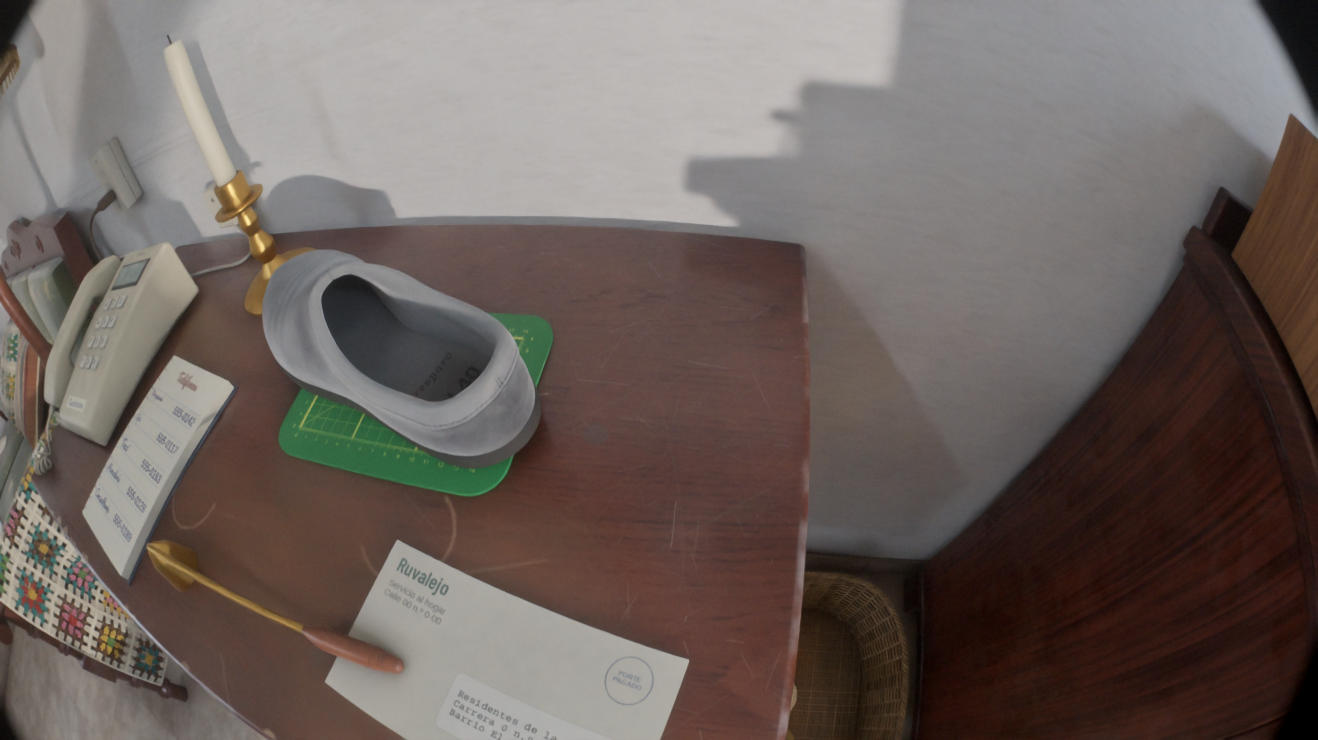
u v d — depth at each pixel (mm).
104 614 514
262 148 387
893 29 241
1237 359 188
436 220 443
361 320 330
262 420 298
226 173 294
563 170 382
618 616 218
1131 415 336
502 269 374
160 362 351
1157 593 247
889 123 294
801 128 316
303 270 294
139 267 332
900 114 287
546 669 202
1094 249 307
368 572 232
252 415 302
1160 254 278
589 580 230
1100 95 212
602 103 330
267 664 195
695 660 203
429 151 381
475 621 216
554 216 420
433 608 220
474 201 419
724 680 197
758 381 296
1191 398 247
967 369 457
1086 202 280
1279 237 128
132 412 313
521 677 199
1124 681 248
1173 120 189
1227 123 154
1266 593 114
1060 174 274
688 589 224
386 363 301
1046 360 418
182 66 210
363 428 286
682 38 281
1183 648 189
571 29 286
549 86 324
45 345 349
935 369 469
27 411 601
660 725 185
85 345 301
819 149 325
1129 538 308
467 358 294
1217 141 172
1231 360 196
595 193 395
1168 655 204
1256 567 134
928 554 833
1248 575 140
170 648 188
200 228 496
